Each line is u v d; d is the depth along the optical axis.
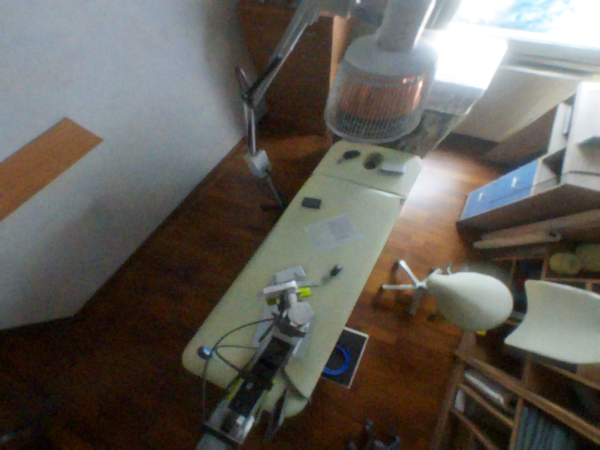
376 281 1.454
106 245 1.344
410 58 0.278
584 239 1.021
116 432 1.185
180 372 1.288
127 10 0.881
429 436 1.121
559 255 1.014
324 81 1.458
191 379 1.271
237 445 0.332
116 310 1.452
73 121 0.902
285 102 1.787
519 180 1.178
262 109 2.025
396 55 0.278
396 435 1.099
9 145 0.793
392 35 0.260
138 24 0.934
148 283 1.518
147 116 1.161
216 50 1.313
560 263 0.986
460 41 0.955
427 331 1.318
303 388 0.710
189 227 1.685
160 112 1.211
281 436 1.147
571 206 1.004
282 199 1.640
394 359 1.267
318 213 0.972
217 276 1.516
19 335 1.414
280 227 0.953
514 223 1.327
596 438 0.618
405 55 0.278
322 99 1.617
